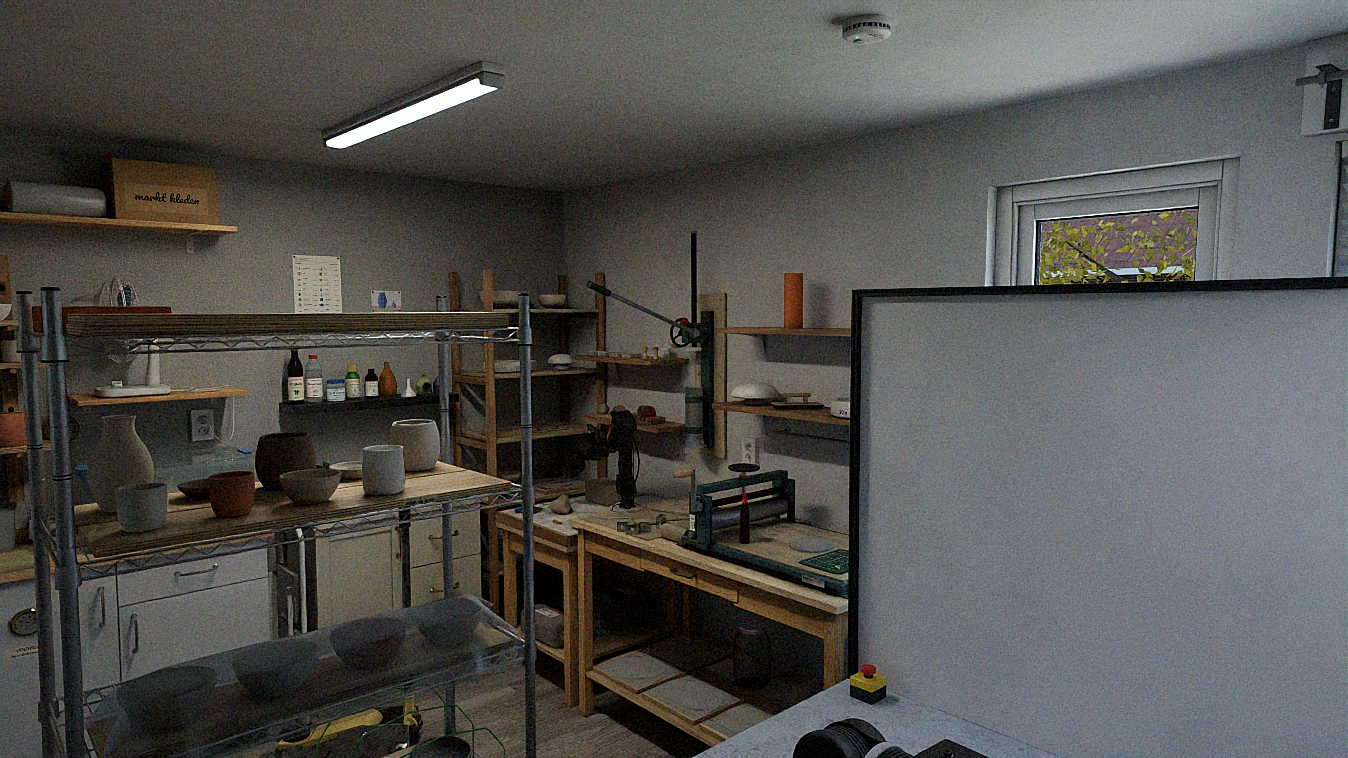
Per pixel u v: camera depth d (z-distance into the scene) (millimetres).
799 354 3563
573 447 4883
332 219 3997
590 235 4639
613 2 1845
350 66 2335
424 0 1837
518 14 1920
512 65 2317
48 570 1780
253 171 3769
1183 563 1743
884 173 3200
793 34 2065
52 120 3050
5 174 3233
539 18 1945
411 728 3383
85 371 3420
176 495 1886
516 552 4395
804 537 3103
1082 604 1892
